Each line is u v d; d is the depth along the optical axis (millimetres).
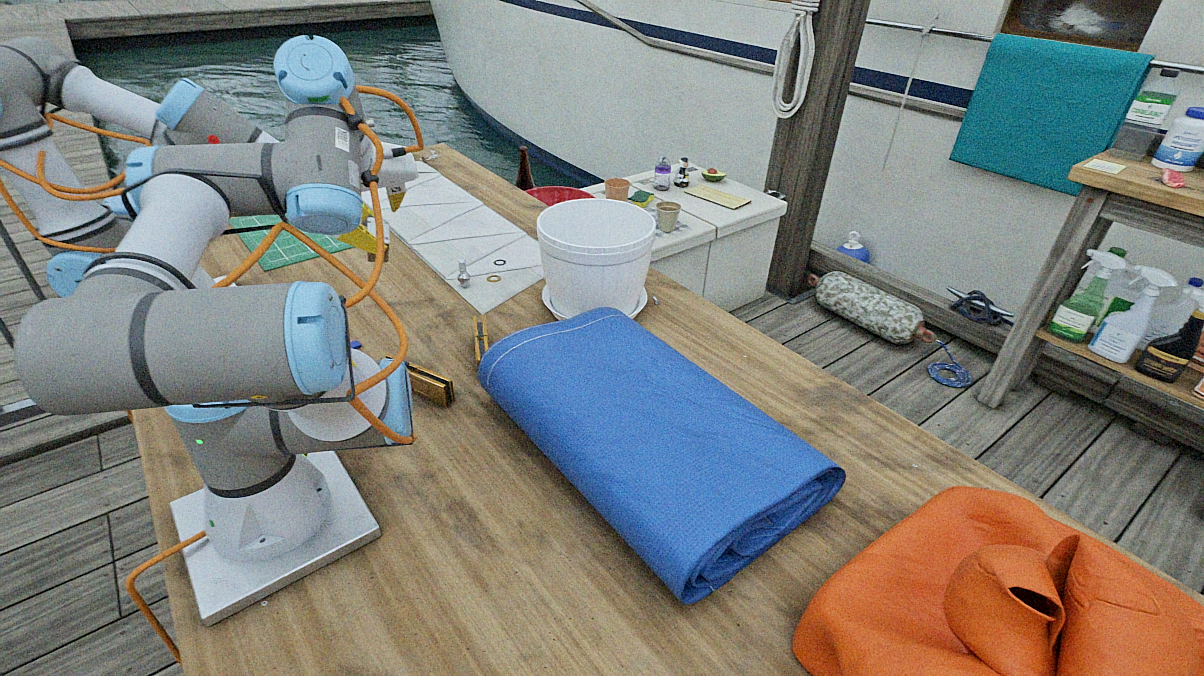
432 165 1722
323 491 708
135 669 1333
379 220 561
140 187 507
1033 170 2262
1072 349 1851
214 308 373
